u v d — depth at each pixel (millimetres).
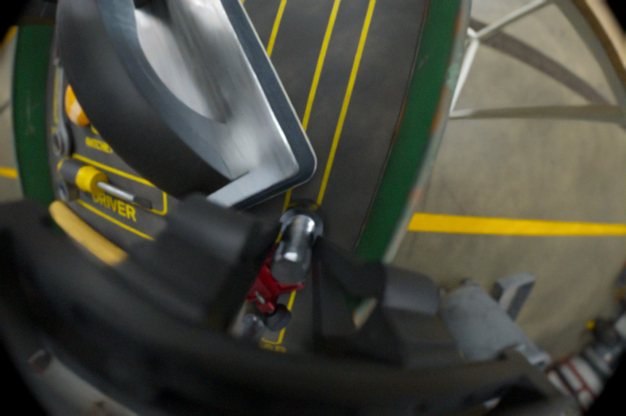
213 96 108
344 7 104
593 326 1363
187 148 74
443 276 1151
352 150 135
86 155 151
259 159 119
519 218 987
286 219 131
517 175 905
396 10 102
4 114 966
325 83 122
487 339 662
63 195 155
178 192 86
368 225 144
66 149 137
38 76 107
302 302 182
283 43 115
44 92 124
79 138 145
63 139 132
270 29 112
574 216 938
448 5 71
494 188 945
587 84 626
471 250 1080
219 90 107
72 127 141
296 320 192
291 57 118
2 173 1334
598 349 1402
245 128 114
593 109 160
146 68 58
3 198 1564
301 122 132
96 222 179
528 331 1394
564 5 79
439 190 978
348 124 130
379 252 110
